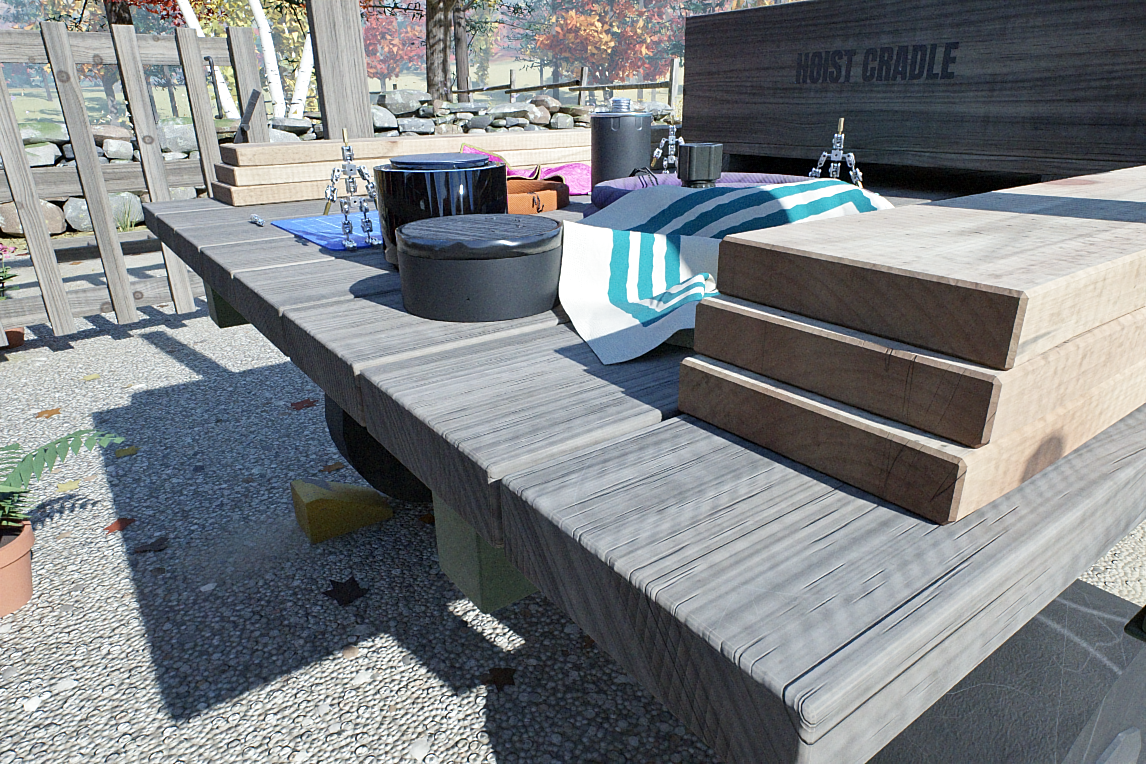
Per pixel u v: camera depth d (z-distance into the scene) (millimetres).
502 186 626
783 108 1218
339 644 1082
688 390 333
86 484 1552
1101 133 866
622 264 528
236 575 1244
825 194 556
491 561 407
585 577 248
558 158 1352
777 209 551
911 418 258
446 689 996
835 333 277
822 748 184
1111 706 493
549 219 540
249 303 608
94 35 2179
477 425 332
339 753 901
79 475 1590
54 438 1770
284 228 848
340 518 1345
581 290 519
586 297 517
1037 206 392
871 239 311
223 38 2409
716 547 239
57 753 907
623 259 528
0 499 1075
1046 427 269
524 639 1086
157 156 2343
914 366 252
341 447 1344
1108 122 858
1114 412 315
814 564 230
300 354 504
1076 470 284
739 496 269
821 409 277
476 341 453
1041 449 272
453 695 986
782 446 296
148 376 2165
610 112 875
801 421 285
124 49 2210
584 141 1375
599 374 390
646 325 444
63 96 2141
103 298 2377
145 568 1267
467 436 321
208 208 1040
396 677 1018
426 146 1196
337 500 1332
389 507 1403
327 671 1031
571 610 262
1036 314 233
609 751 897
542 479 283
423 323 485
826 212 553
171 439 1755
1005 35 925
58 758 900
